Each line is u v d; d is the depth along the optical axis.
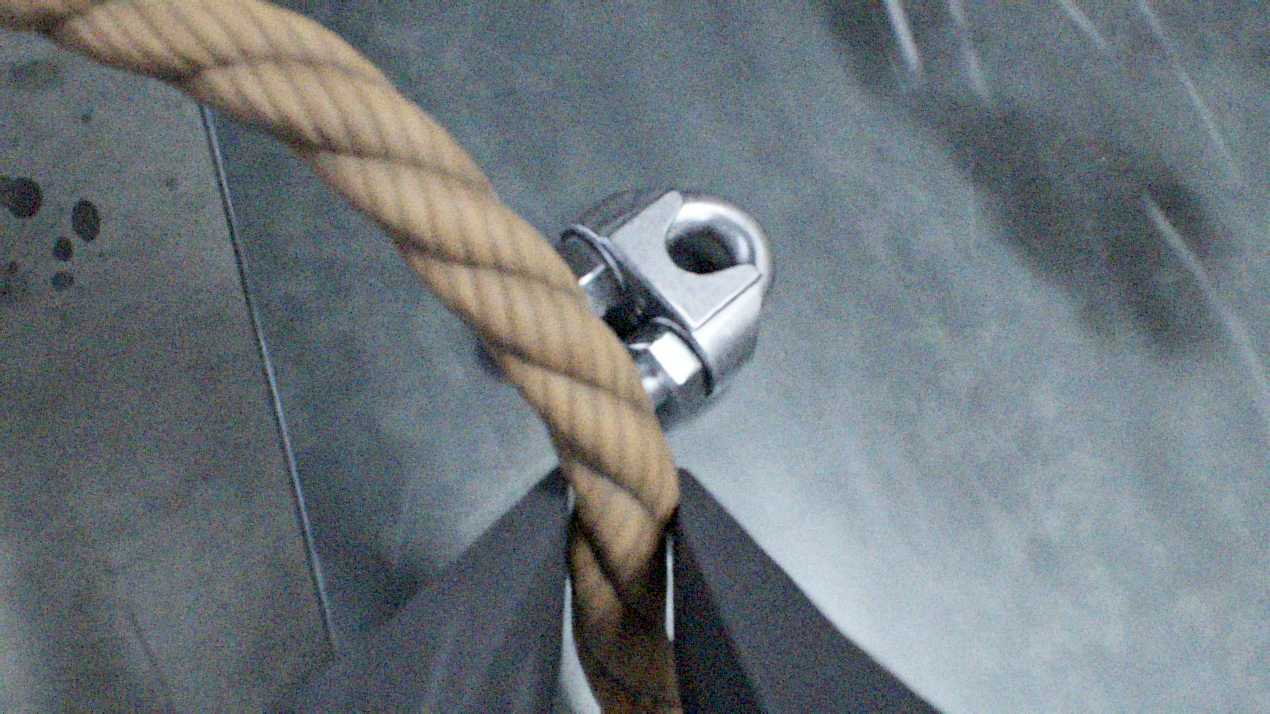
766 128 0.202
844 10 0.217
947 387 0.185
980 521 0.176
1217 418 0.191
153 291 1.126
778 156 0.200
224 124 0.185
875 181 0.201
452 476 0.166
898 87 0.211
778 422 0.178
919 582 0.170
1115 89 0.219
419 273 0.104
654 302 0.165
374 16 0.199
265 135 0.186
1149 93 0.220
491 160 0.190
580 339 0.104
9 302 1.099
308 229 0.180
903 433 0.180
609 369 0.106
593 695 0.124
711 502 0.115
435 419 0.169
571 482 0.112
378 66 0.195
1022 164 0.208
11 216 1.137
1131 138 0.214
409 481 0.165
